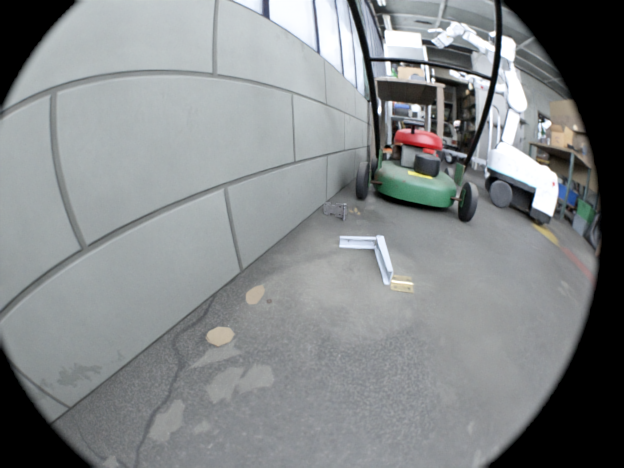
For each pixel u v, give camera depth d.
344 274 0.396
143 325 0.217
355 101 0.936
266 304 0.333
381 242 0.423
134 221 0.196
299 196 0.575
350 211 0.696
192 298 0.304
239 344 0.256
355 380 0.193
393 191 0.701
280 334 0.274
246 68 0.277
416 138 0.643
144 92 0.153
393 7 1.234
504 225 0.526
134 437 0.075
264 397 0.179
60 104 0.063
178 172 0.240
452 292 0.297
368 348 0.236
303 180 0.575
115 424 0.078
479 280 0.303
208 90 0.234
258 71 0.304
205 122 0.252
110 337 0.162
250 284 0.382
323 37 0.550
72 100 0.075
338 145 0.793
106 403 0.101
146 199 0.206
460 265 0.366
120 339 0.177
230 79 0.259
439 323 0.243
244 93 0.297
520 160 0.495
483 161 1.710
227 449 0.105
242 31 0.228
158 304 0.242
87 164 0.123
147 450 0.066
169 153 0.218
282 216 0.516
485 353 0.152
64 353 0.084
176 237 0.260
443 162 2.843
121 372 0.164
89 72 0.076
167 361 0.210
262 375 0.209
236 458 0.095
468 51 1.522
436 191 0.592
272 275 0.406
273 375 0.210
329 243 0.510
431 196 0.609
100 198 0.148
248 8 0.219
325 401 0.171
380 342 0.241
